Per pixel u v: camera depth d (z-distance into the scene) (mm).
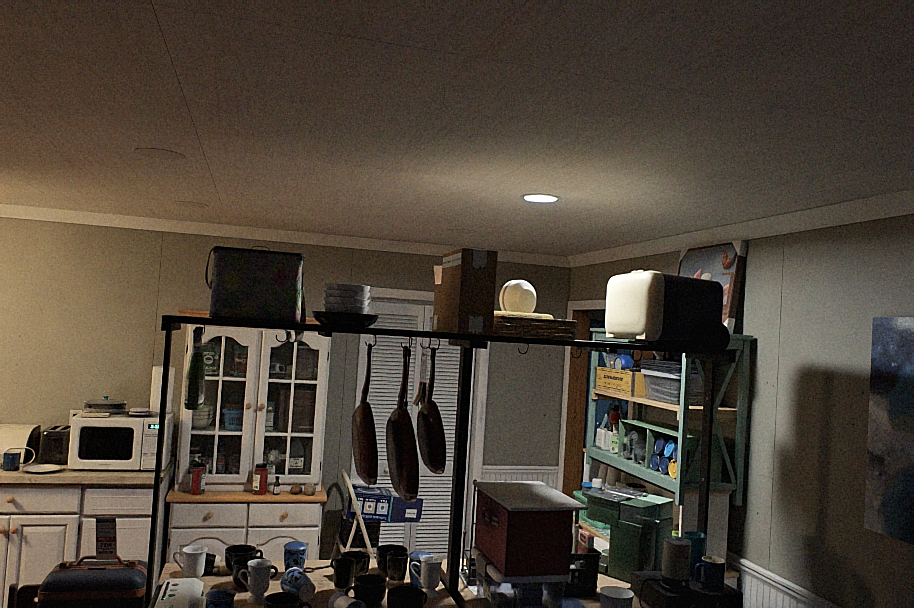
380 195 3301
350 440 4953
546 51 1501
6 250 4430
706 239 3718
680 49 1447
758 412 3283
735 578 3300
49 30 1557
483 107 1904
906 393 2502
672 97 1734
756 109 1783
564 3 1279
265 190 3359
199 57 1664
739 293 3473
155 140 2506
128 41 1592
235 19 1437
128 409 4593
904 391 2510
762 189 2677
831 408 2870
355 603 2303
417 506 4569
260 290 2439
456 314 2435
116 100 2051
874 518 2593
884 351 2602
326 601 2430
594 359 4139
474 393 5278
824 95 1656
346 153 2521
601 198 3044
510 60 1563
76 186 3582
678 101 1760
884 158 2153
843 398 2815
